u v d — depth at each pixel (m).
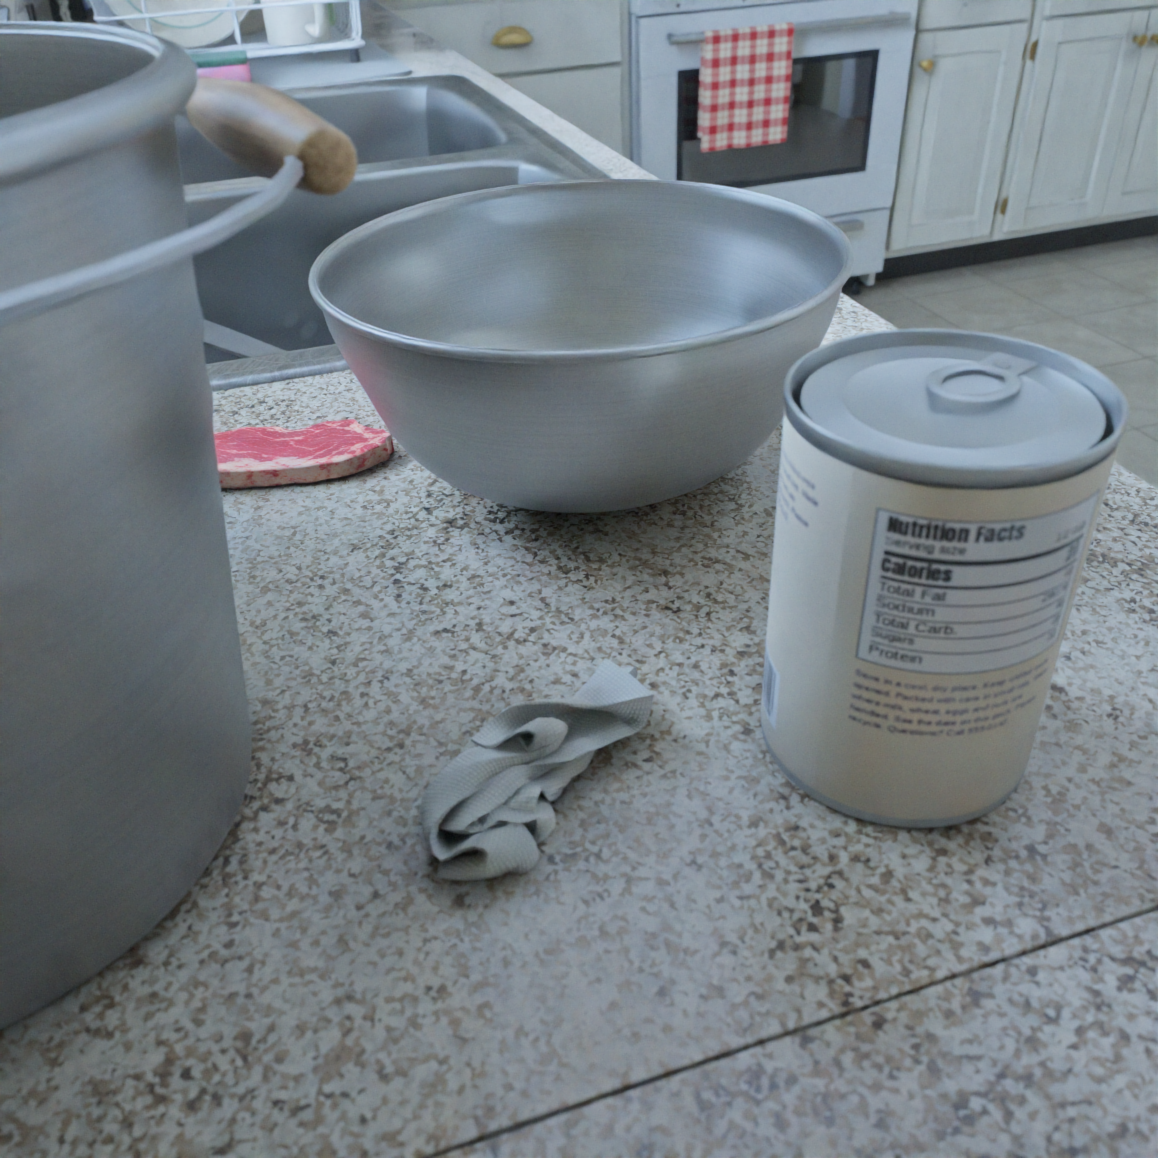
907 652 0.247
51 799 0.216
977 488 0.220
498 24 2.422
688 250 0.480
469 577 0.387
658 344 0.319
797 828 0.282
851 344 0.276
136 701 0.227
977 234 3.131
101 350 0.190
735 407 0.353
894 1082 0.224
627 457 0.352
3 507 0.179
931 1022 0.235
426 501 0.434
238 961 0.255
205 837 0.270
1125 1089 0.220
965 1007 0.237
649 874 0.271
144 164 0.195
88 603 0.205
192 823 0.262
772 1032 0.234
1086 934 0.254
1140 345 2.747
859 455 0.227
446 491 0.440
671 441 0.351
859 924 0.256
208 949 0.259
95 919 0.241
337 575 0.391
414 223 0.459
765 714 0.302
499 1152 0.215
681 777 0.299
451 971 0.250
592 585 0.379
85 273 0.158
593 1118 0.220
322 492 0.444
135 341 0.200
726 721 0.317
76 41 0.259
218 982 0.251
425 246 0.467
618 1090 0.226
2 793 0.206
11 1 1.130
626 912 0.262
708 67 2.522
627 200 0.483
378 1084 0.228
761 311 0.457
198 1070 0.233
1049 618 0.247
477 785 0.276
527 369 0.323
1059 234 3.343
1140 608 0.354
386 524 0.420
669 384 0.330
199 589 0.244
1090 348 2.746
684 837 0.281
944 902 0.260
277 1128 0.221
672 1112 0.220
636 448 0.349
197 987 0.250
